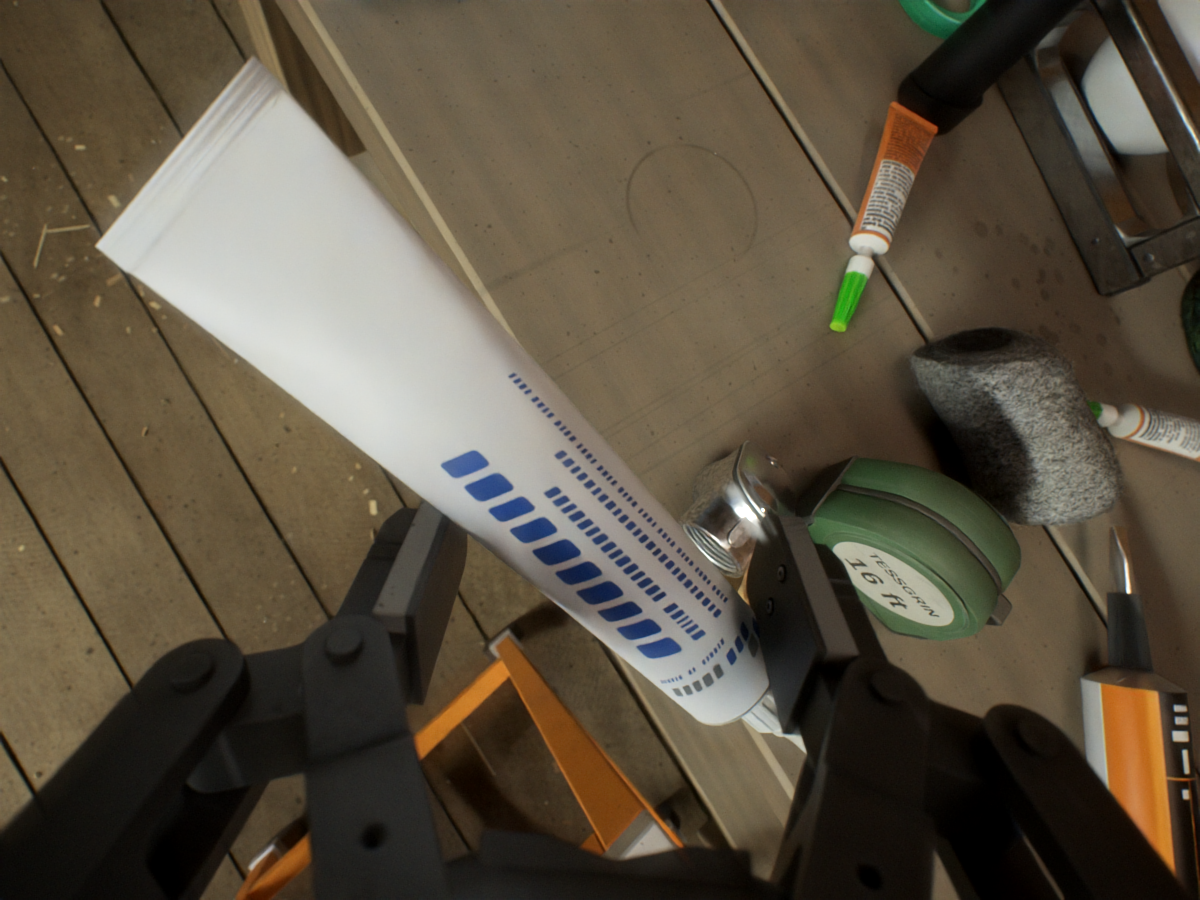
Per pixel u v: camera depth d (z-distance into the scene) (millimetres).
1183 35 351
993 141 352
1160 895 68
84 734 885
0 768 856
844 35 339
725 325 289
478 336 102
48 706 881
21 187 991
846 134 327
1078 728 296
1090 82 348
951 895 266
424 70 276
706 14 319
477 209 270
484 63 284
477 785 995
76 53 1048
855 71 336
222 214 97
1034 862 88
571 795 1026
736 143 309
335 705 79
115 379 975
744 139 311
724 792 859
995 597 223
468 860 67
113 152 1034
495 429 103
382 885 58
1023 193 350
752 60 323
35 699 879
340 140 856
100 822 65
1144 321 355
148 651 921
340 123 826
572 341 270
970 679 287
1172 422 318
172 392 991
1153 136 335
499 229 271
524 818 1003
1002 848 87
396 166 274
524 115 284
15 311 958
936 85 317
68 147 1019
